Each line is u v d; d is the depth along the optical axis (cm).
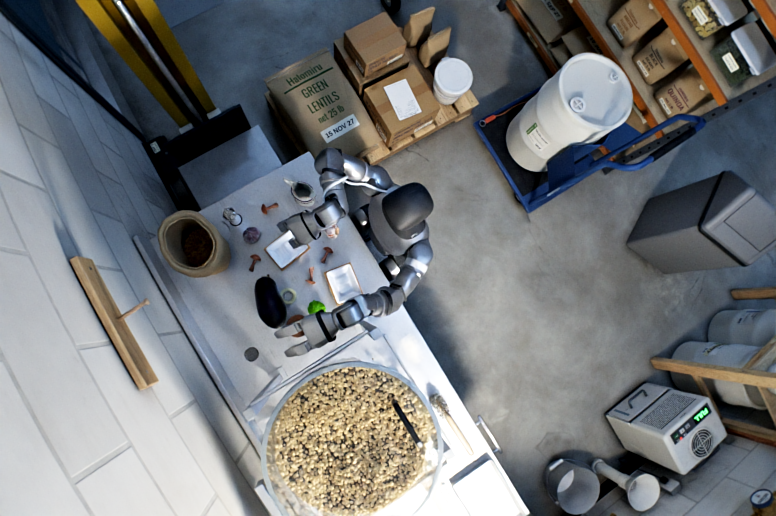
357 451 97.3
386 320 154.2
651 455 223.5
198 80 176.5
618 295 265.0
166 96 173.5
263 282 142.5
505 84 269.2
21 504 45.1
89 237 106.4
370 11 262.0
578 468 241.6
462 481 151.8
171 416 96.6
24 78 113.0
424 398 89.6
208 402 122.1
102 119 174.7
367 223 177.1
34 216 84.9
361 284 154.3
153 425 86.9
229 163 226.7
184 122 198.8
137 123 235.9
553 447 249.5
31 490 48.0
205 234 145.6
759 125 296.2
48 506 49.2
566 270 261.8
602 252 266.4
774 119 299.4
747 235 199.4
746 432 211.4
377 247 172.7
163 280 137.0
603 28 219.4
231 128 218.3
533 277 258.5
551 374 253.8
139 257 134.0
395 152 250.6
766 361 195.1
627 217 271.4
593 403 255.6
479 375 247.9
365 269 155.0
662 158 279.9
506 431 246.7
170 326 127.4
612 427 252.1
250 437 134.5
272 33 252.0
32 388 59.0
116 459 68.8
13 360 58.1
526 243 260.1
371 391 97.5
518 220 260.9
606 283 264.7
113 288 104.6
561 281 260.7
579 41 241.4
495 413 246.9
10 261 69.4
